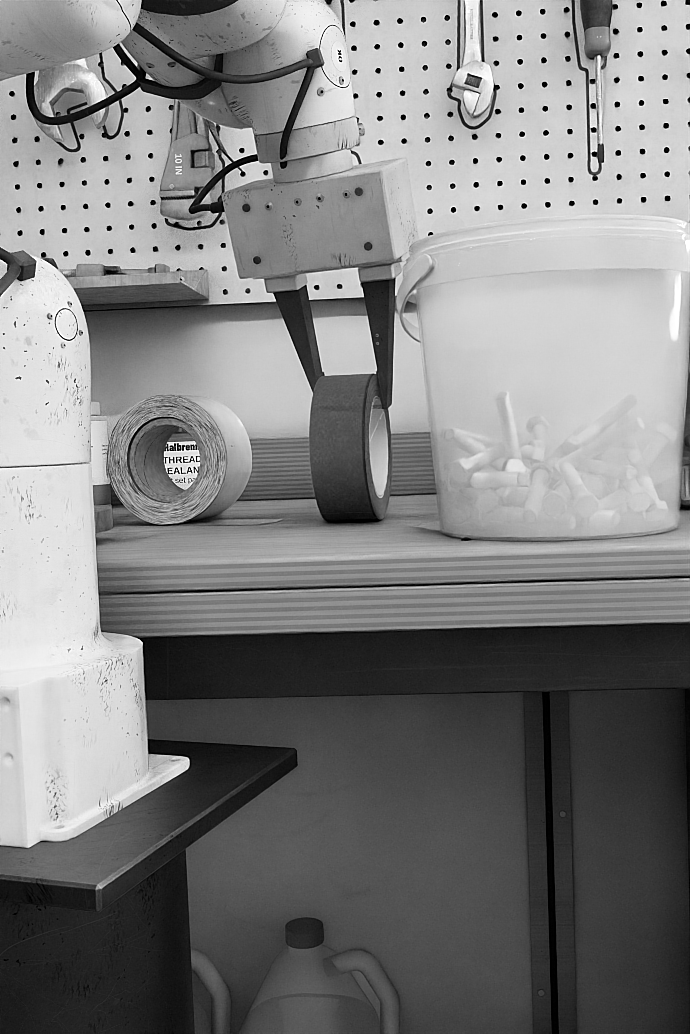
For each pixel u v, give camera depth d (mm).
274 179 867
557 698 1311
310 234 861
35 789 535
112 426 1329
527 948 1336
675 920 1322
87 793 558
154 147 1278
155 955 584
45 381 574
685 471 910
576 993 1336
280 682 731
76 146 1284
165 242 1284
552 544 683
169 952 596
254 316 1308
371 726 1332
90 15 611
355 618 669
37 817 536
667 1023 1331
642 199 1268
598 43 1184
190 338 1316
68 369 584
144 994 578
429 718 1326
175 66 803
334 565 668
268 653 730
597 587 658
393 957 1349
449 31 1246
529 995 1340
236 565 672
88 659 584
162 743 705
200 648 733
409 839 1338
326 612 670
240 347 1312
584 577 658
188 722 1347
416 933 1345
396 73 1253
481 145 1252
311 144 829
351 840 1343
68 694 545
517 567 660
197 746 695
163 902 591
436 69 1249
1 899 498
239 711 1342
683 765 1308
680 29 1228
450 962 1344
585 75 1238
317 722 1336
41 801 539
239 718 1342
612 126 1240
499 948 1339
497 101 1247
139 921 575
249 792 620
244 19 744
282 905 1354
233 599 674
